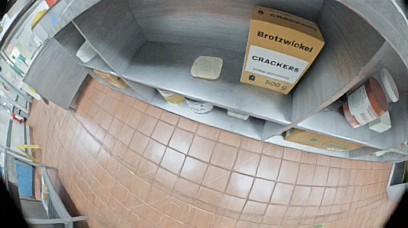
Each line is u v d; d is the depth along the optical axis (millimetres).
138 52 590
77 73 1035
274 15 228
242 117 678
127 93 894
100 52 387
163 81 474
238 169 729
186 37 526
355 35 99
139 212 611
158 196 678
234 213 587
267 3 280
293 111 349
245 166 732
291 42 227
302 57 244
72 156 832
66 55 821
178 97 741
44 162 756
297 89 354
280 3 261
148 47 596
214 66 464
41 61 516
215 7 356
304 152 699
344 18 120
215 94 422
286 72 308
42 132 1039
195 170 755
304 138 486
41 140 956
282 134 634
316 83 241
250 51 301
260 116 377
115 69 489
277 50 263
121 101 1082
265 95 400
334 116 322
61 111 1174
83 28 275
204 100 422
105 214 567
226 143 820
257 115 378
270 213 544
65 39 529
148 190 702
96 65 619
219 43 497
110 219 548
